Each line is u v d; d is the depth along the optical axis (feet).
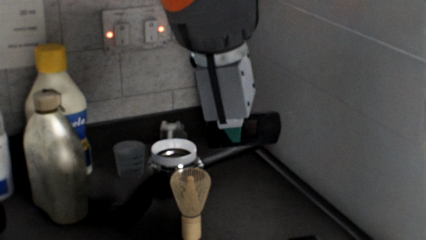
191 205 3.027
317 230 3.091
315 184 3.362
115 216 3.208
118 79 3.797
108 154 3.860
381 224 2.874
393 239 2.809
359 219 3.032
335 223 3.149
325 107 3.144
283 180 3.558
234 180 3.558
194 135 4.104
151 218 3.191
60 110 3.345
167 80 3.933
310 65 3.202
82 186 3.091
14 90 3.565
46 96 2.975
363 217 2.998
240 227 3.115
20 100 3.601
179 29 2.282
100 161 3.773
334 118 3.085
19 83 3.561
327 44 3.028
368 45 2.737
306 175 3.435
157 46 3.786
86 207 3.174
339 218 3.228
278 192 3.433
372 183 2.885
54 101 3.005
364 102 2.832
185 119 4.029
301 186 3.534
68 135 3.002
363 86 2.819
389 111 2.680
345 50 2.900
